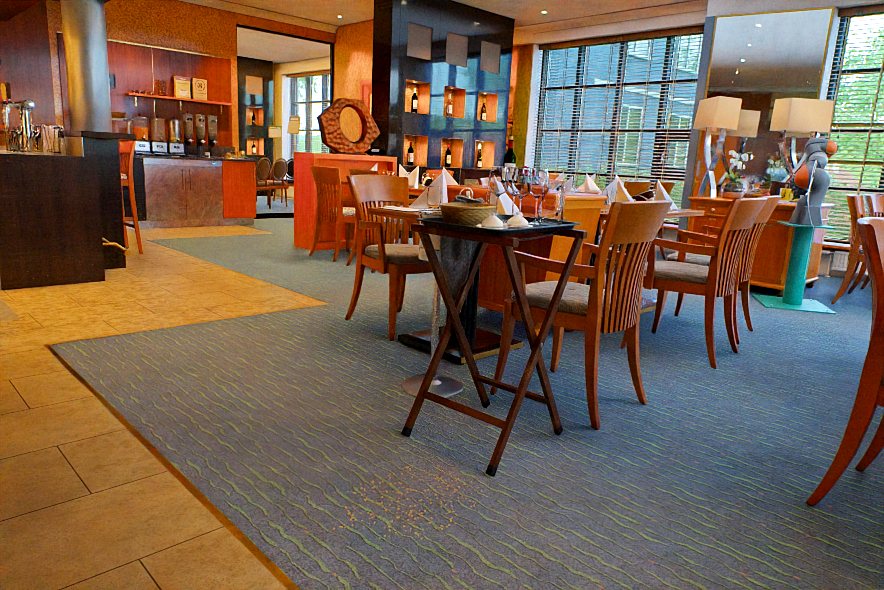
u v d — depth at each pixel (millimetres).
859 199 5296
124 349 3147
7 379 2679
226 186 8327
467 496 1927
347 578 1526
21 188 4214
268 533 1690
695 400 2836
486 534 1735
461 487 1978
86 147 4455
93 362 2939
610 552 1682
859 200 5295
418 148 8128
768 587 1571
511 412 2080
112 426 2283
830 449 2392
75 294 4231
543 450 2263
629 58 8197
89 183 4494
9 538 1614
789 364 3454
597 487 2020
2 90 4809
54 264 4436
